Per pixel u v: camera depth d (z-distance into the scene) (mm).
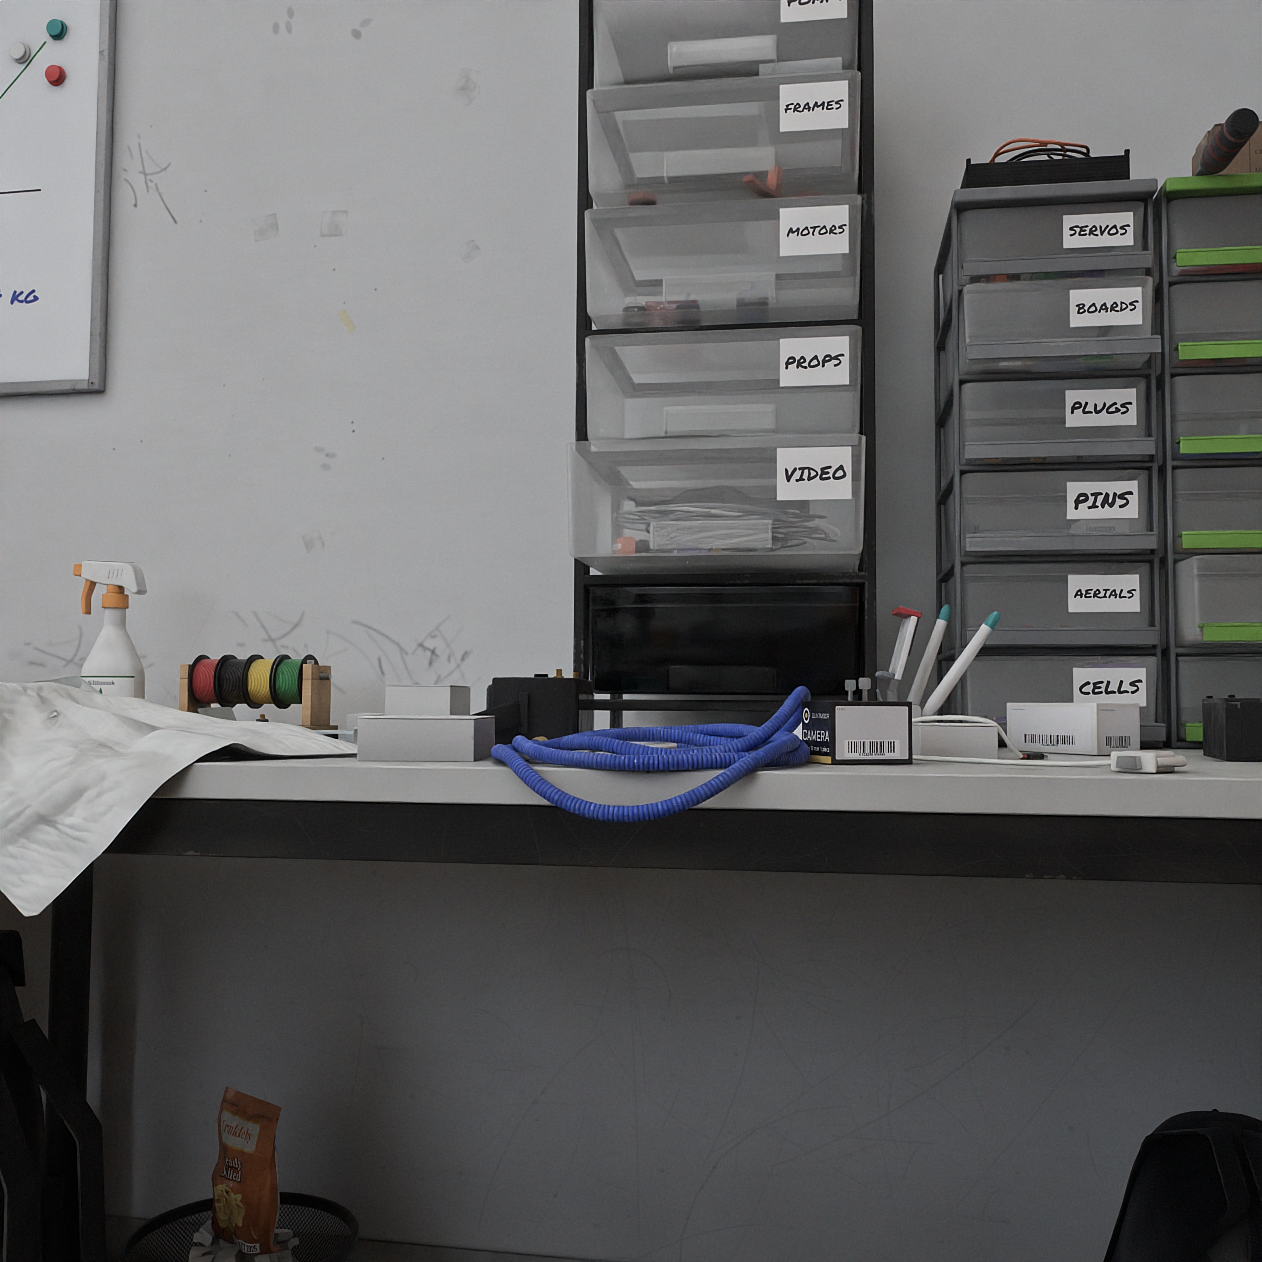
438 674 1726
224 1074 1751
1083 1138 1536
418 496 1747
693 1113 1627
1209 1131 1126
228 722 1017
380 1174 1701
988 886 1574
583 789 830
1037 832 788
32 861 848
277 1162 1477
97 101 1859
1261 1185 1062
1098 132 1602
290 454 1787
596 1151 1648
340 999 1726
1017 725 1182
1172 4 1594
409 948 1711
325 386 1783
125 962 1789
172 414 1825
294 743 957
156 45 1865
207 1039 1759
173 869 1784
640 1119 1639
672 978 1642
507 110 1755
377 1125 1706
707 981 1633
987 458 1311
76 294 1851
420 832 850
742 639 1650
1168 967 1529
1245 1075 1506
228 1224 1481
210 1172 1747
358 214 1788
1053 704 1139
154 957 1781
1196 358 1284
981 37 1637
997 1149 1554
